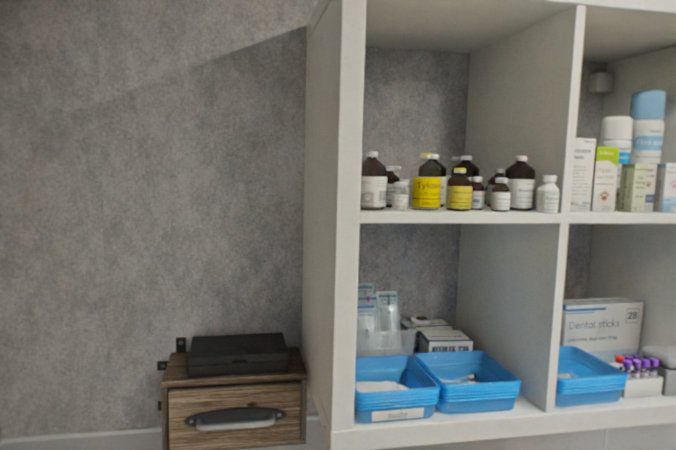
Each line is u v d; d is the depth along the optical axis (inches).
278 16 43.10
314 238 39.20
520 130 38.43
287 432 40.64
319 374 36.77
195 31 41.98
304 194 45.01
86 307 42.94
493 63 42.48
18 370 42.50
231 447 40.47
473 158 46.05
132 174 42.37
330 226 32.53
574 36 32.30
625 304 44.27
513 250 39.38
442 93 46.71
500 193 33.26
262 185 44.56
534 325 36.59
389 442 32.98
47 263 41.93
